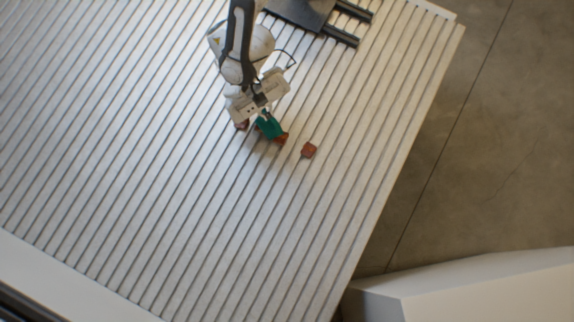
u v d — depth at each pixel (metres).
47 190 1.350
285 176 1.372
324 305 1.294
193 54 1.479
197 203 1.349
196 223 1.334
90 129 1.399
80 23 1.487
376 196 1.374
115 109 1.416
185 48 1.484
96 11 1.500
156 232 1.325
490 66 2.324
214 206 1.347
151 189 1.356
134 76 1.444
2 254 1.057
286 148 1.394
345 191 1.364
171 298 1.292
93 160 1.375
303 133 1.406
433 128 2.237
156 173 1.368
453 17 1.518
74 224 1.339
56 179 1.359
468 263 1.650
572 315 0.956
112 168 1.370
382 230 2.110
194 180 1.371
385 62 1.470
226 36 1.016
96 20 1.491
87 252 1.308
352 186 1.380
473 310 0.956
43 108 1.421
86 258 1.304
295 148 1.394
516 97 2.285
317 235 1.336
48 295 0.943
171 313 1.271
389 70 1.463
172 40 1.477
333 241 1.327
